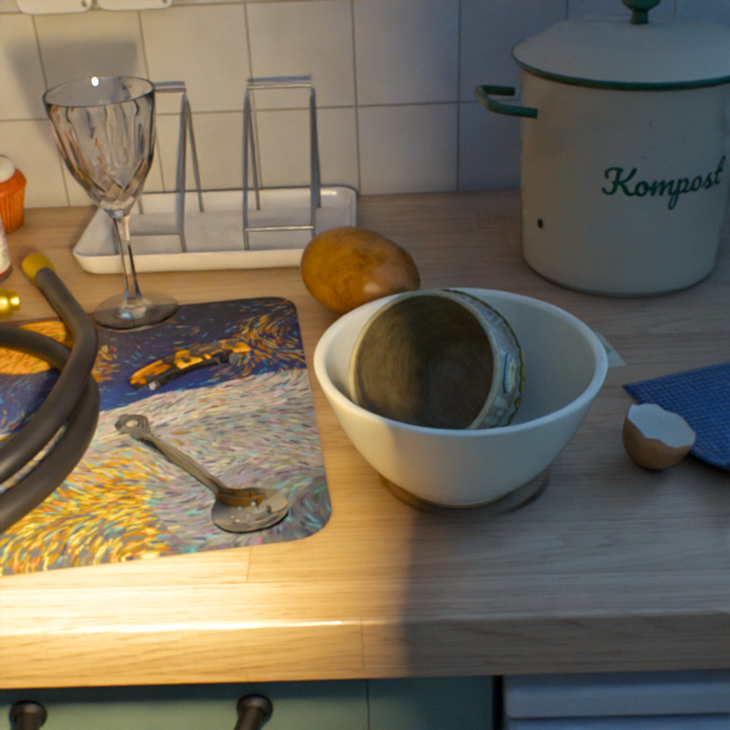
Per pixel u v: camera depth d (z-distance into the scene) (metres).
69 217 0.988
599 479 0.586
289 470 0.603
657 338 0.728
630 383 0.673
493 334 0.531
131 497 0.586
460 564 0.528
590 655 0.505
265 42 0.933
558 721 0.541
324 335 0.582
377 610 0.501
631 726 0.537
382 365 0.592
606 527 0.549
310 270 0.755
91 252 0.891
